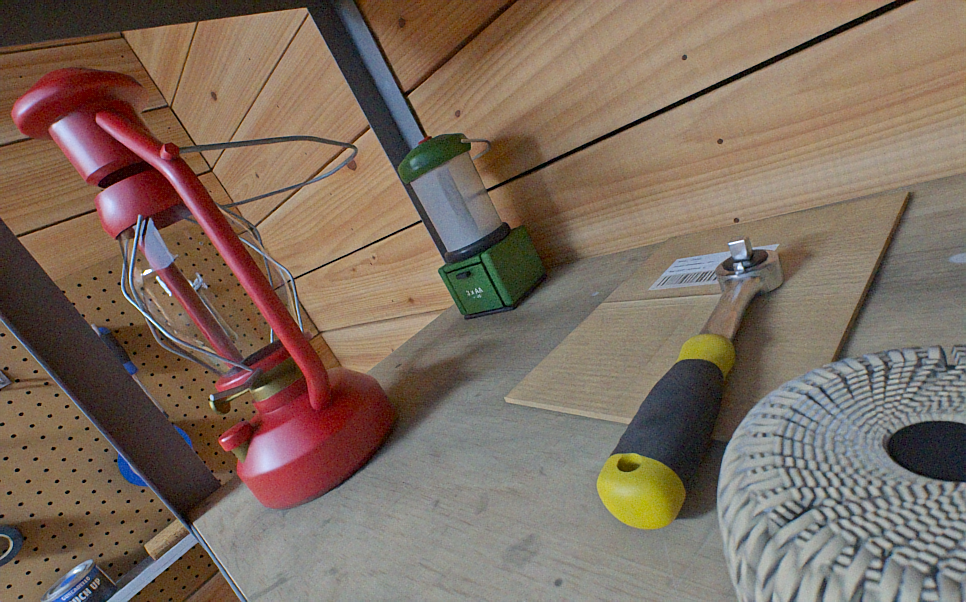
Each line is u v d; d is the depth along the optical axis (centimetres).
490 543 19.6
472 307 49.3
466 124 52.0
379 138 56.1
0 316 30.8
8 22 35.0
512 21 42.3
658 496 14.8
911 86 28.8
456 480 24.8
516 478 22.6
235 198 102.9
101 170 26.8
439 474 26.1
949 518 6.1
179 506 39.0
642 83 38.3
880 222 27.1
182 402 91.6
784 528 7.1
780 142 34.6
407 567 20.7
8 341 76.5
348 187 73.2
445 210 45.1
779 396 9.6
